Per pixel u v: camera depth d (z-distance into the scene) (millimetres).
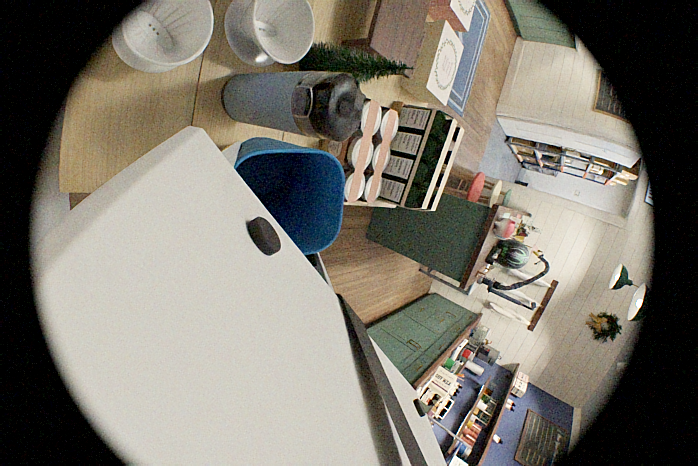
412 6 535
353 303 2723
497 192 2744
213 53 388
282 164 231
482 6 2363
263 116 360
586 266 3084
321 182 178
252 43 419
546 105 3233
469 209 1816
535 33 2997
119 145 348
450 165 760
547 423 2795
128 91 329
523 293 3599
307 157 183
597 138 2973
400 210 2157
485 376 3510
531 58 3265
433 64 675
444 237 1942
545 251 3396
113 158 349
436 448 81
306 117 292
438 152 691
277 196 228
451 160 752
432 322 3468
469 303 4102
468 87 2760
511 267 2134
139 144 367
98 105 308
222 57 400
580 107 2967
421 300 4020
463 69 2538
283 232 52
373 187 666
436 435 2462
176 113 388
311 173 190
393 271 3138
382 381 52
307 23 405
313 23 401
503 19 2826
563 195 6107
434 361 2703
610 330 2863
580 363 3128
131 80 326
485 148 3906
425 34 681
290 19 410
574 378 3169
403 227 2149
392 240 2221
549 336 3391
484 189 3862
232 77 409
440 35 653
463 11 681
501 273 3780
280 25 422
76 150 309
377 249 2652
